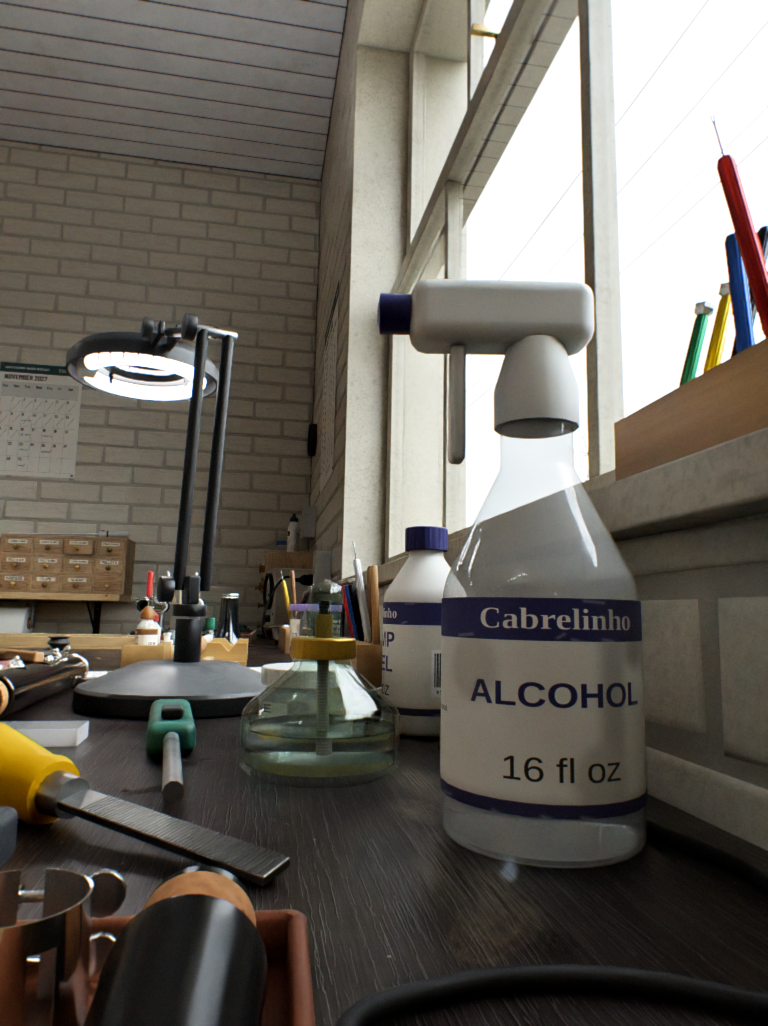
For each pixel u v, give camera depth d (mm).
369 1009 130
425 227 1355
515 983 145
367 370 1687
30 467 2624
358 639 817
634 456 376
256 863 203
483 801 225
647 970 147
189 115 2617
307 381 2867
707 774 294
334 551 1797
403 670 447
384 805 285
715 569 298
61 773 250
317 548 2338
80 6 2149
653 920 182
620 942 170
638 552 352
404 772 345
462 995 141
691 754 308
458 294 266
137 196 2847
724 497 257
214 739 422
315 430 2578
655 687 336
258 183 2945
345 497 1634
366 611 750
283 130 2686
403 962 158
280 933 148
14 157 2775
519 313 265
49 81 2459
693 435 322
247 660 1075
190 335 574
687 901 195
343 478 1659
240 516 2741
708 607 301
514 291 266
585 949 166
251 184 2939
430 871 214
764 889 200
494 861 223
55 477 2635
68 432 2666
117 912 181
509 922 179
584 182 670
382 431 1672
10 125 2692
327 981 149
